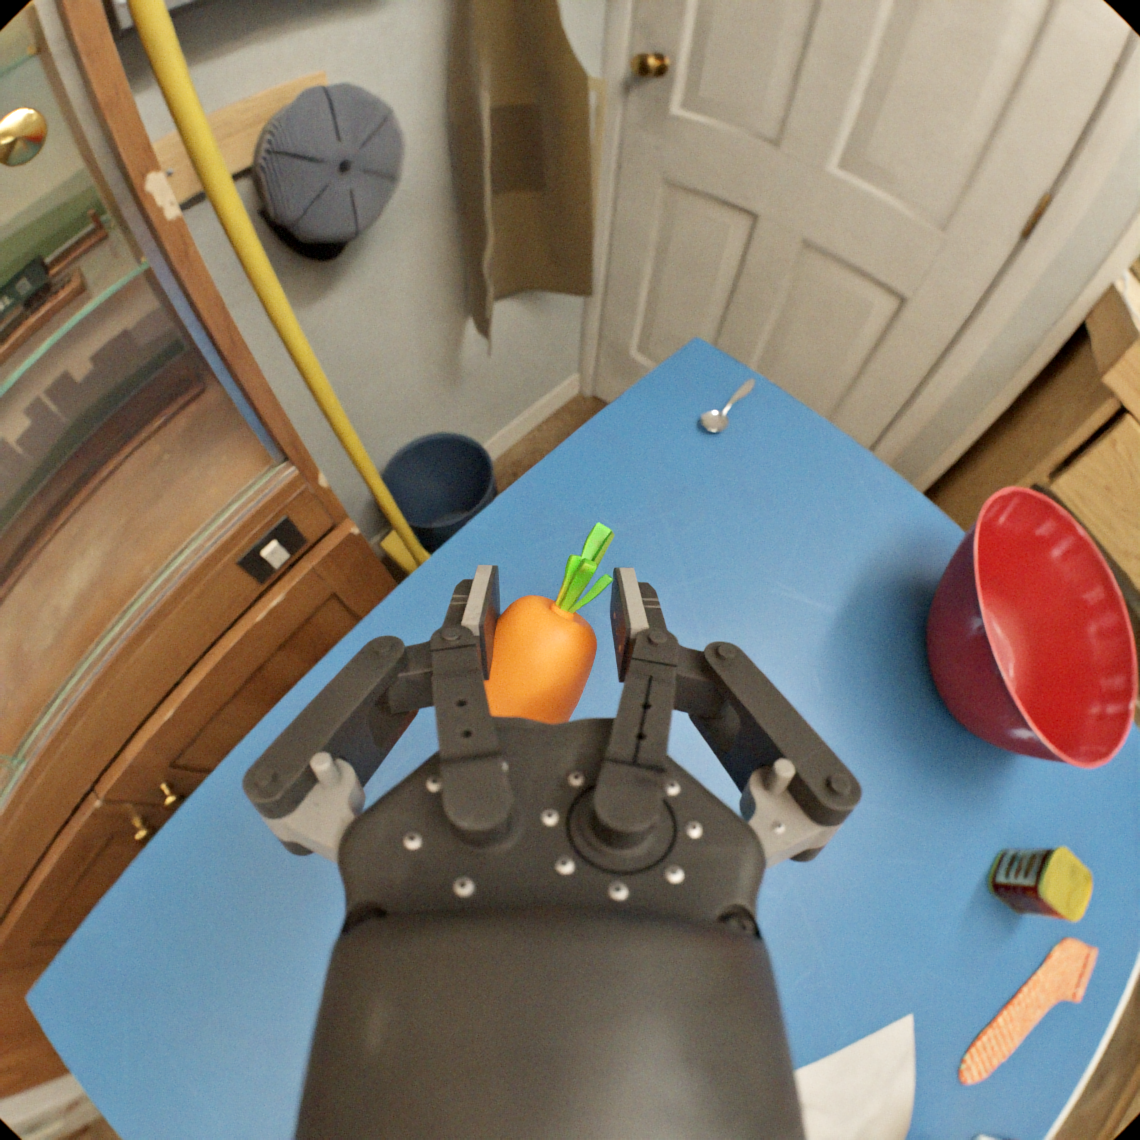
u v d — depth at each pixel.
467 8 0.361
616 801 0.080
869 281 0.701
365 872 0.072
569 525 0.486
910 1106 0.223
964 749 0.394
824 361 0.894
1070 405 0.447
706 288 0.963
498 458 1.410
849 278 0.723
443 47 0.438
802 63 0.452
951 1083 0.227
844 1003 0.292
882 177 0.533
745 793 0.100
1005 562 0.425
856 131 0.500
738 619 0.450
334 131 0.373
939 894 0.331
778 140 0.601
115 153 0.132
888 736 0.403
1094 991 0.235
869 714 0.412
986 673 0.298
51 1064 0.197
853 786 0.088
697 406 0.565
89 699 0.317
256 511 0.398
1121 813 0.341
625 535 0.484
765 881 0.348
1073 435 0.417
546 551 0.473
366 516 1.111
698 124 0.657
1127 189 0.236
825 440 0.556
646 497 0.504
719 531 0.490
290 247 0.528
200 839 0.334
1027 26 0.174
